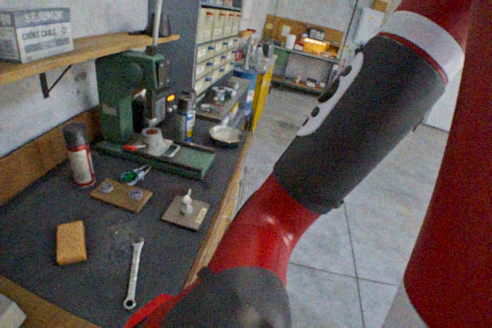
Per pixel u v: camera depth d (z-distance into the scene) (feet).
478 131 0.226
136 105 3.203
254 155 9.237
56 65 1.620
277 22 16.344
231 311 0.535
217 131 3.760
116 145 2.927
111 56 2.381
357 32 15.401
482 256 0.196
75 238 1.756
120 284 1.635
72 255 1.632
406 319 0.276
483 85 0.224
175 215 2.256
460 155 0.251
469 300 0.198
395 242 6.529
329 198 0.833
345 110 0.732
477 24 0.238
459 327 0.199
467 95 0.252
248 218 0.932
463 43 0.585
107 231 1.990
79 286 1.543
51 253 1.689
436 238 0.264
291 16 16.029
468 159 0.236
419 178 10.032
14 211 1.905
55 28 1.646
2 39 1.355
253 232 0.854
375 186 8.864
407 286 0.301
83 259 1.698
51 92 2.331
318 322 4.375
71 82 2.574
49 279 1.520
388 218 7.396
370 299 4.922
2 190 1.894
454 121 0.282
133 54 2.364
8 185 1.951
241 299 0.549
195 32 3.652
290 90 17.847
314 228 6.562
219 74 5.573
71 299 1.452
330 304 4.732
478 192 0.214
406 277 0.316
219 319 0.529
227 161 3.238
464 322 0.196
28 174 2.166
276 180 0.914
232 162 3.244
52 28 1.616
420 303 0.259
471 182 0.226
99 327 1.355
